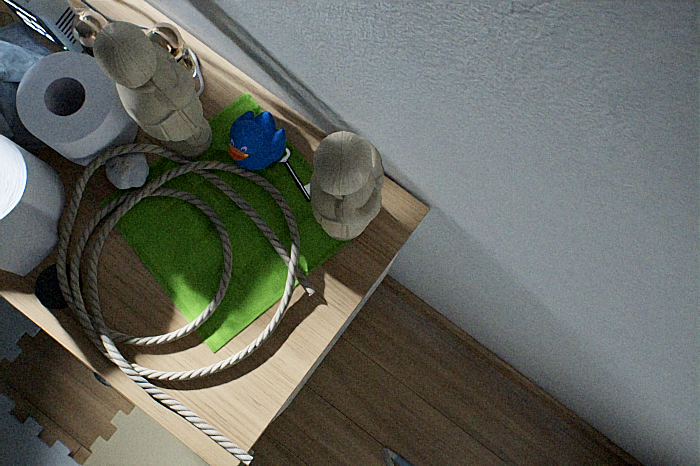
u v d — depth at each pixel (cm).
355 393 154.4
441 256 101.2
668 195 42.7
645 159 40.8
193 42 84.5
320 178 58.2
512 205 62.6
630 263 56.0
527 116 46.0
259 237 79.8
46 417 153.3
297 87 75.5
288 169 80.5
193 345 77.5
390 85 57.2
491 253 81.5
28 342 156.4
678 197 42.1
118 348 77.5
